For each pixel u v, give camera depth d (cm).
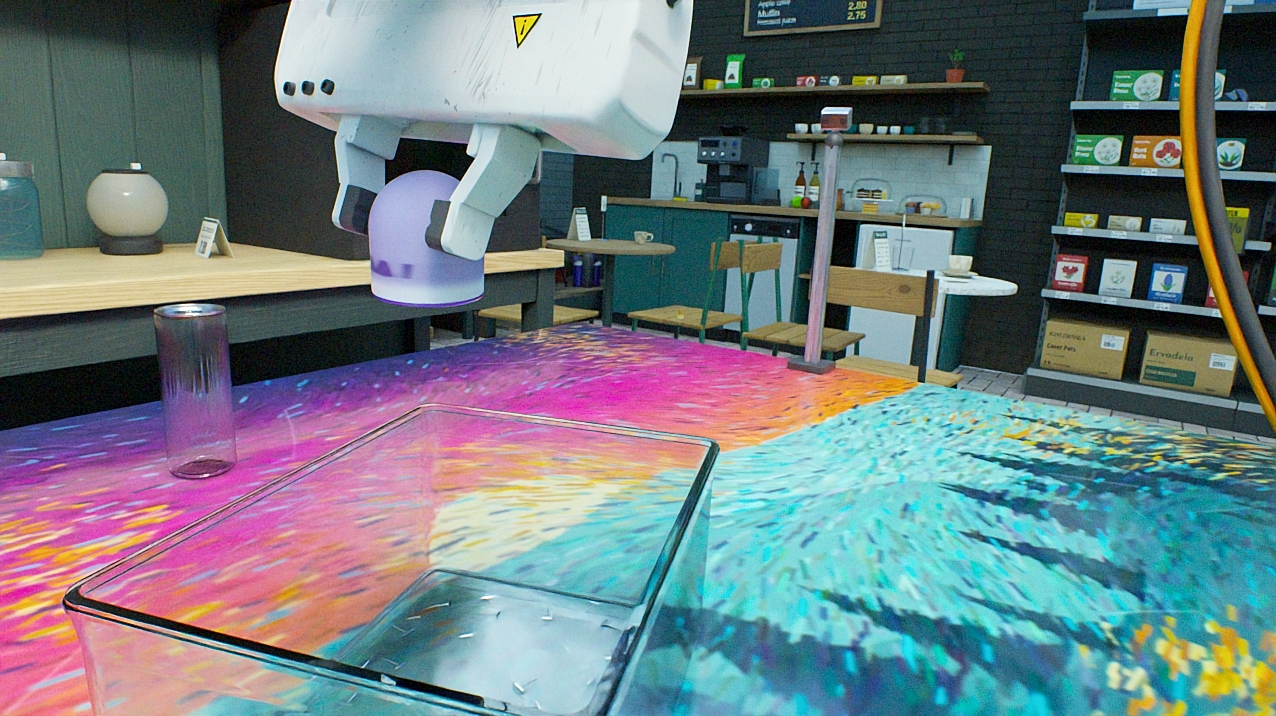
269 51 125.0
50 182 117.7
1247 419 350.2
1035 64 423.4
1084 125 409.9
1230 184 375.4
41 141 115.7
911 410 98.9
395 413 87.1
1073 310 427.6
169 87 129.8
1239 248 344.3
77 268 98.1
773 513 64.8
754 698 40.7
